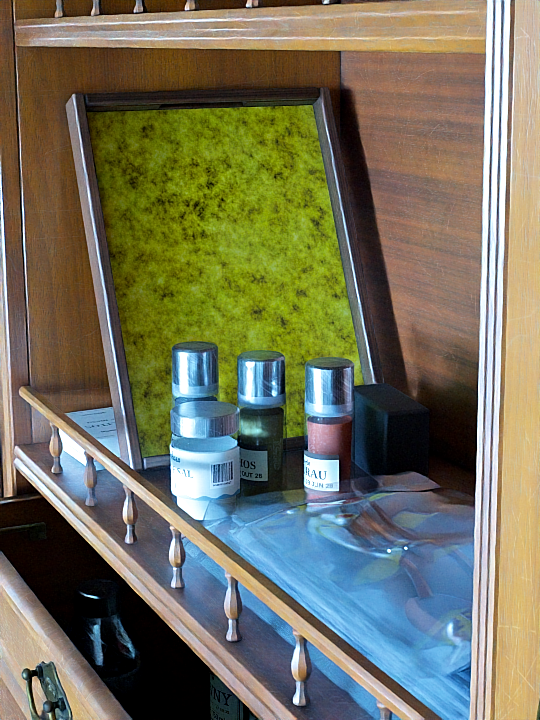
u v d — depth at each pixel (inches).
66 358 56.00
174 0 54.93
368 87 56.47
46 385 55.88
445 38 25.76
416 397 55.45
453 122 51.03
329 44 29.96
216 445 46.99
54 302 55.35
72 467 52.95
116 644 53.62
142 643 54.93
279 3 56.74
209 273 54.43
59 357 55.88
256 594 35.31
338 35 29.53
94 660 53.24
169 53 55.27
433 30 26.23
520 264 21.37
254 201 55.77
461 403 52.45
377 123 56.10
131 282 53.16
